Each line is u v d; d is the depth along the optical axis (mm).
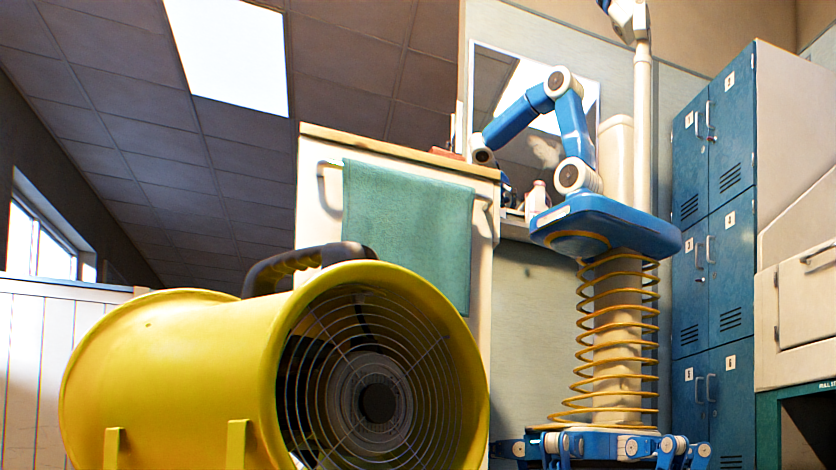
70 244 5596
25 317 2785
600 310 1914
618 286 1944
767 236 2265
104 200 5919
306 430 831
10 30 3678
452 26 3650
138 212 6185
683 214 2757
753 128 2334
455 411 968
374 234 1372
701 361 2593
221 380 730
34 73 4068
